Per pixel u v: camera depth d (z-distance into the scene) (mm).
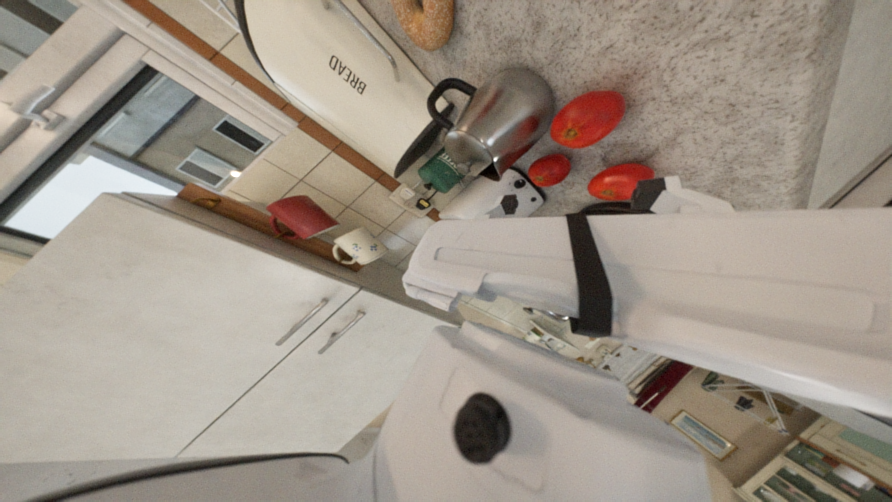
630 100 171
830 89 124
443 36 200
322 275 344
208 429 386
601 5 132
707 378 2187
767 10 102
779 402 2090
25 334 252
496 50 197
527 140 225
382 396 510
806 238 51
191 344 318
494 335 61
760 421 2022
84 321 265
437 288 118
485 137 207
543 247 89
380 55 259
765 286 50
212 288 298
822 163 212
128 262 257
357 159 527
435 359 57
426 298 115
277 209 300
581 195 331
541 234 94
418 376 59
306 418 456
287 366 389
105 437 330
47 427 298
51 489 463
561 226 92
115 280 260
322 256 401
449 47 223
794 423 2087
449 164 395
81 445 323
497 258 100
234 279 303
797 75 115
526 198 377
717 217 64
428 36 203
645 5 122
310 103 335
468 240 118
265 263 309
